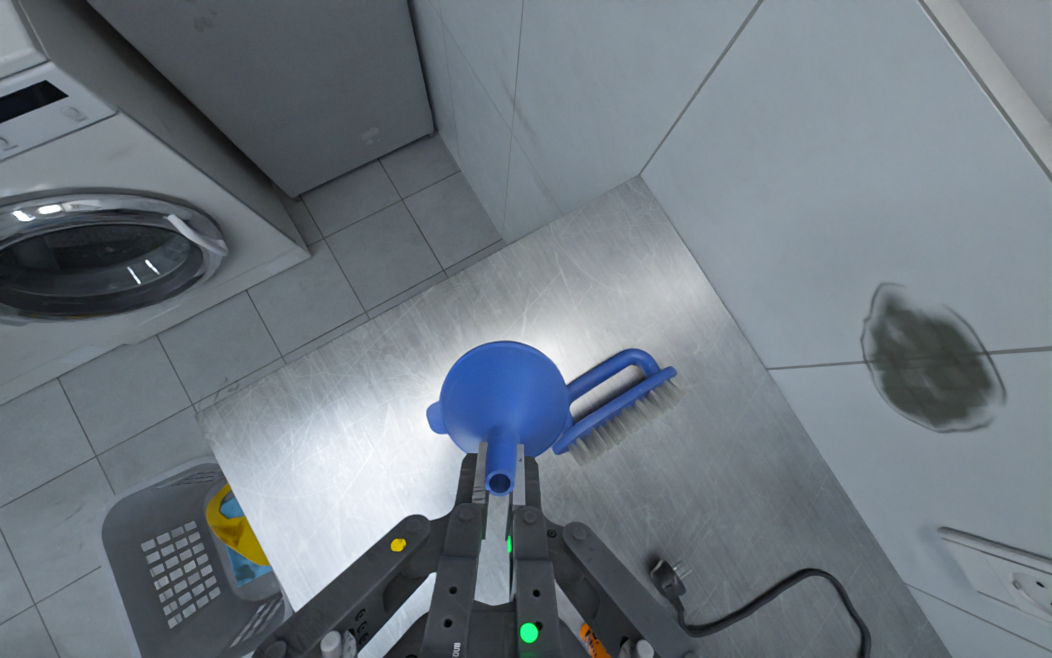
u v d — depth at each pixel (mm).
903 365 336
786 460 484
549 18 523
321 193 1391
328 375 448
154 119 752
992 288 257
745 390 492
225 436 429
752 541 466
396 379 454
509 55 672
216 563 1182
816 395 447
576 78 538
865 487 454
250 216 1011
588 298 490
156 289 1027
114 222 760
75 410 1222
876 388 373
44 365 1135
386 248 1385
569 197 752
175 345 1276
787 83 303
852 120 278
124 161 716
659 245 509
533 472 178
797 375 457
